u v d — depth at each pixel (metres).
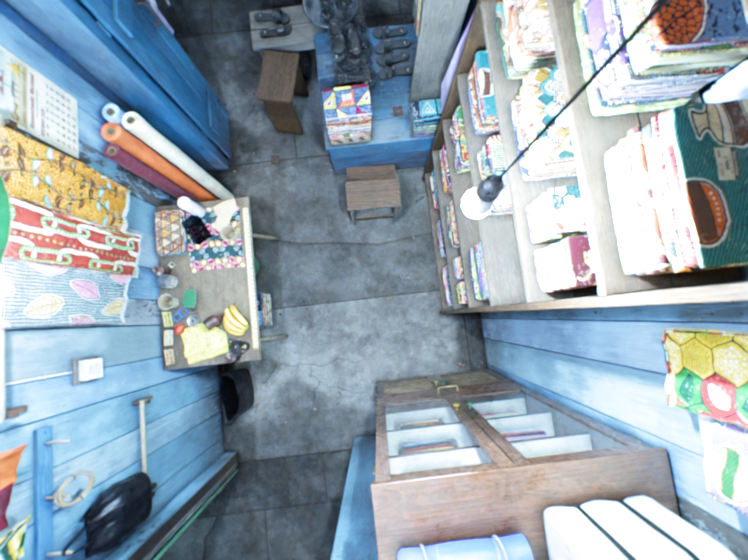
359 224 2.933
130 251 1.770
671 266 0.652
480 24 1.392
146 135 1.867
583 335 1.429
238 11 3.138
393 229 2.929
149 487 1.650
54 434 1.365
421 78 2.181
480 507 1.029
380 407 1.935
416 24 1.960
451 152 2.036
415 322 2.846
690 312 0.930
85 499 1.468
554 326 1.657
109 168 1.828
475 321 2.848
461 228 1.989
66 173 1.421
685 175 0.592
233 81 3.066
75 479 1.434
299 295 2.868
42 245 1.290
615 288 0.779
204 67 3.079
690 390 0.848
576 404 1.540
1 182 0.518
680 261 0.624
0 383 1.108
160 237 2.121
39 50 1.492
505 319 2.285
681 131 0.602
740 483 0.751
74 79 1.663
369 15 3.136
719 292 0.515
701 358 0.821
